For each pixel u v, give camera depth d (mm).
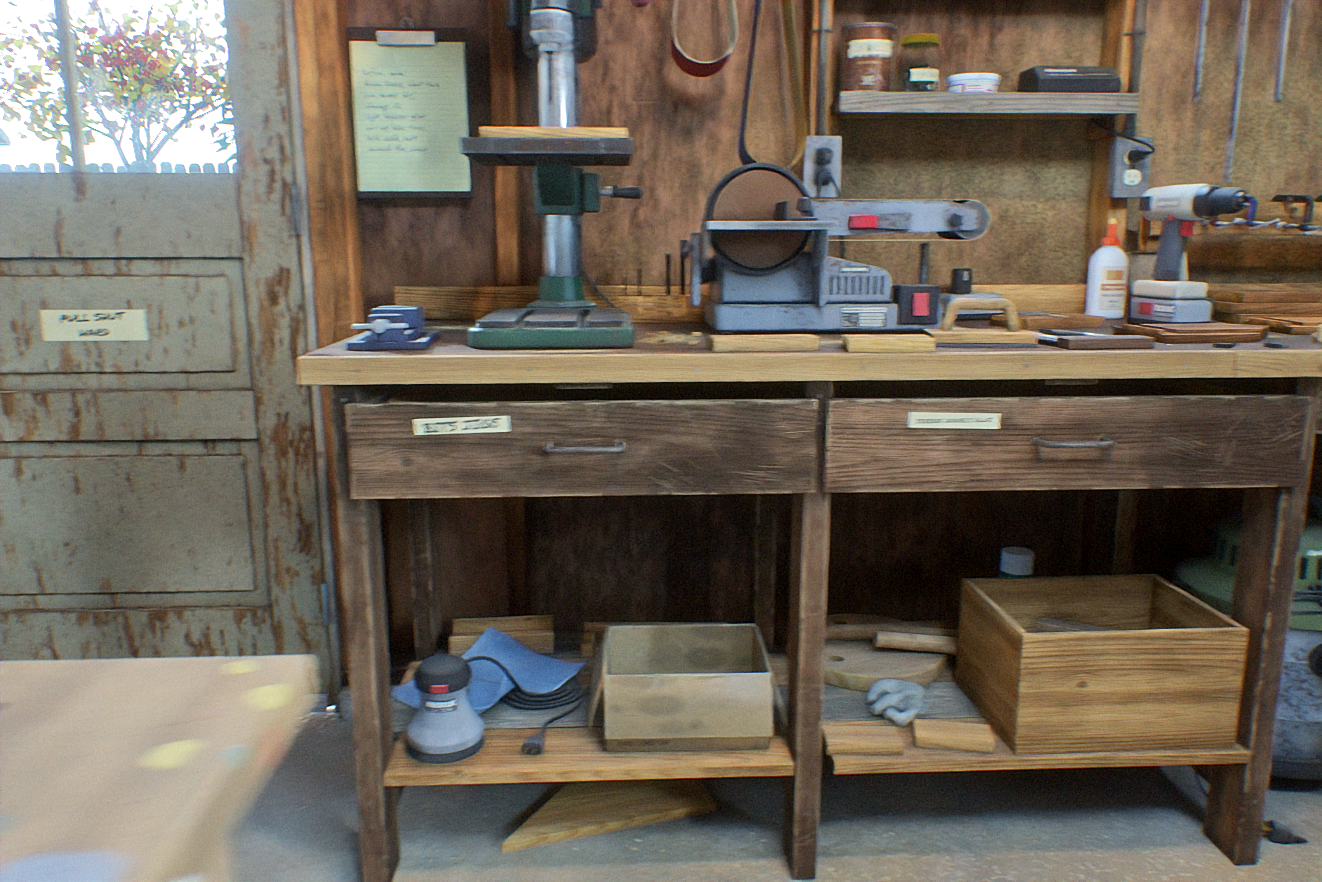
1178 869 1578
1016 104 1835
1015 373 1369
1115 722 1540
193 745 292
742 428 1384
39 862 237
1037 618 1767
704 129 1981
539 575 2152
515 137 1370
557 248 1678
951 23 1963
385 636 1519
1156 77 2003
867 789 1808
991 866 1587
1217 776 1629
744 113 1893
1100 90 1858
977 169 2023
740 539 2158
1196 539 2209
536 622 1980
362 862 1512
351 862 1599
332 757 1921
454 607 2158
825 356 1352
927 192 2027
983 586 1748
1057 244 2061
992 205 2039
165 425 1962
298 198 1880
